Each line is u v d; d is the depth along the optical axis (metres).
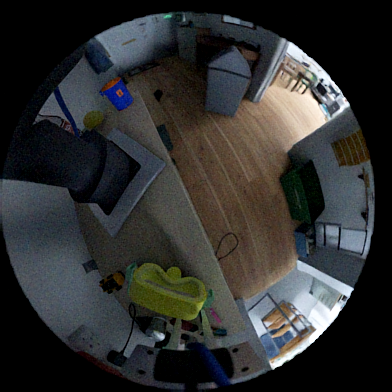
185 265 0.208
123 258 0.217
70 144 0.081
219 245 1.045
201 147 1.108
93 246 0.224
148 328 0.145
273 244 1.015
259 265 1.015
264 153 1.061
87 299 0.141
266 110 1.075
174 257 0.210
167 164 0.219
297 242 0.942
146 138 0.225
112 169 0.156
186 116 1.136
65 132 0.070
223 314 0.195
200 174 1.098
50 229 0.136
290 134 1.039
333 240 0.522
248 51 0.309
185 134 1.125
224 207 1.071
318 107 0.951
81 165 0.109
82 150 0.105
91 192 0.137
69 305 0.078
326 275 0.370
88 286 0.172
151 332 0.132
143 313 0.209
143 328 0.176
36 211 0.100
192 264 0.208
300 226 0.965
